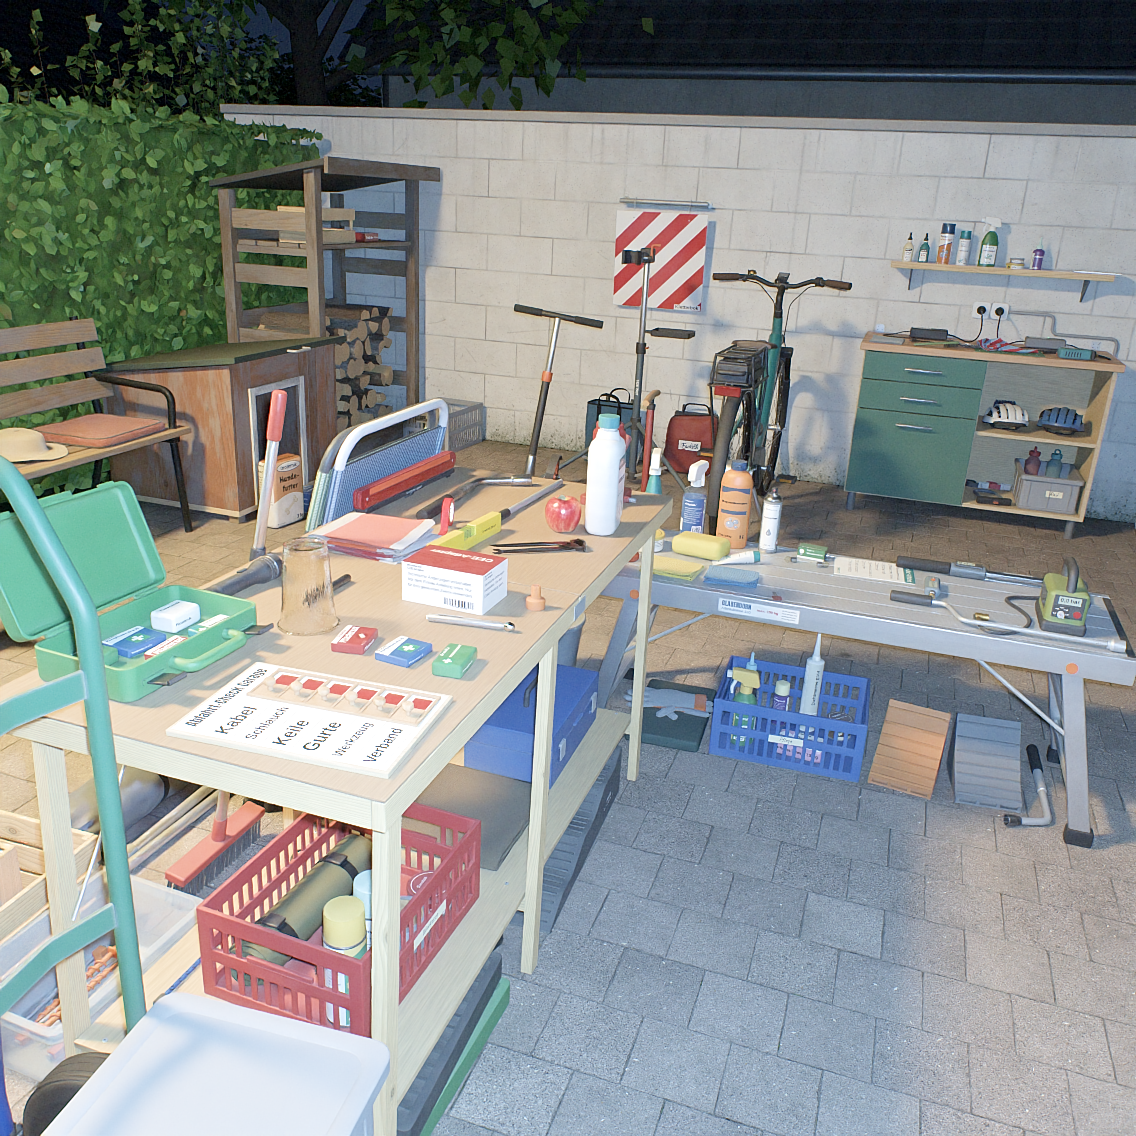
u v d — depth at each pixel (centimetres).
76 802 217.9
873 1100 170.2
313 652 148.9
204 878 216.1
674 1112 166.1
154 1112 109.2
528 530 208.4
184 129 482.4
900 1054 179.9
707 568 268.8
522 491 235.9
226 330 538.5
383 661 146.9
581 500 227.6
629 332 566.3
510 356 594.4
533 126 548.3
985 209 489.3
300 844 200.0
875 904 218.7
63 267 429.1
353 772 118.8
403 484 222.2
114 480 454.6
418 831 203.2
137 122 451.6
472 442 600.6
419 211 585.0
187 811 238.8
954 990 195.5
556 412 595.9
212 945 157.9
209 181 487.7
